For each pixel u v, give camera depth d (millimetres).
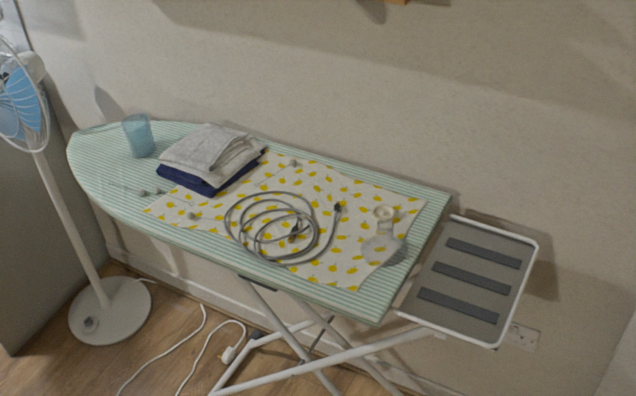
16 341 2024
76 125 1896
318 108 1319
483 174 1203
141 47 1488
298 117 1368
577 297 1273
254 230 1177
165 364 1980
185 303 2178
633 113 950
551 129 1057
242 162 1301
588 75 954
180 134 1445
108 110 1744
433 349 1670
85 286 2267
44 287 2089
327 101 1293
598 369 1379
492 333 988
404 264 1085
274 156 1350
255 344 1936
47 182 1730
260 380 1574
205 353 2007
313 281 1069
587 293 1251
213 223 1199
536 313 1371
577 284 1251
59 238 2096
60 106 1876
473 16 998
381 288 1047
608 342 1307
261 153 1351
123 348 2038
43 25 1647
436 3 1019
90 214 2207
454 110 1143
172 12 1355
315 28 1186
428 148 1234
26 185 1894
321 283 1065
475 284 1069
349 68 1207
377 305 1020
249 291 1430
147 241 2140
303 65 1263
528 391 1573
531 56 989
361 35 1142
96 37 1556
